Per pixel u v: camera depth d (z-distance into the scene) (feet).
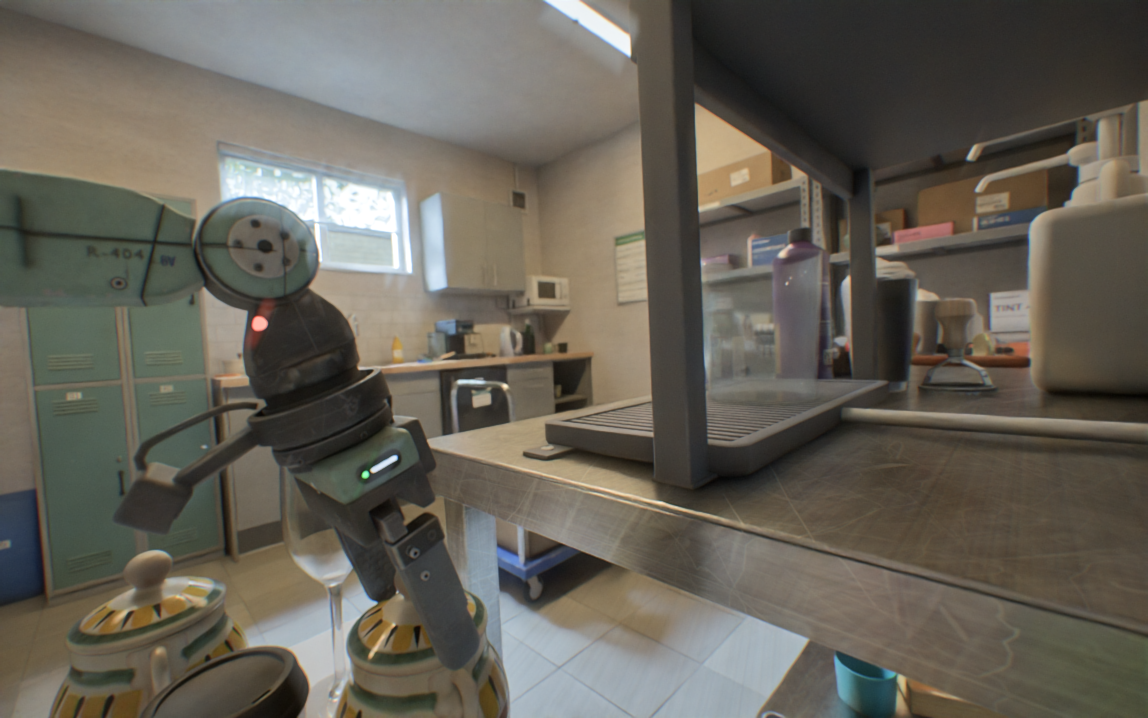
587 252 13.268
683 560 0.795
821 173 1.654
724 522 0.736
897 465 0.969
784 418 1.208
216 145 8.847
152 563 0.835
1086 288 1.674
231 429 7.378
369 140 10.903
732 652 4.694
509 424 1.743
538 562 5.720
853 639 0.614
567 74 9.552
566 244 13.847
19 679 4.865
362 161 10.785
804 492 0.837
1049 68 1.226
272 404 0.618
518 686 4.383
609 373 12.974
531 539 5.843
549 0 7.190
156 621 0.788
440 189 12.212
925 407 1.632
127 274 0.506
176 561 7.223
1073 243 1.690
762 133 1.291
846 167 1.879
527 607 5.699
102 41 7.765
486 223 11.932
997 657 0.512
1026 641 0.495
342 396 0.606
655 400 0.929
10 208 0.444
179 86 8.466
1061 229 1.709
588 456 1.187
